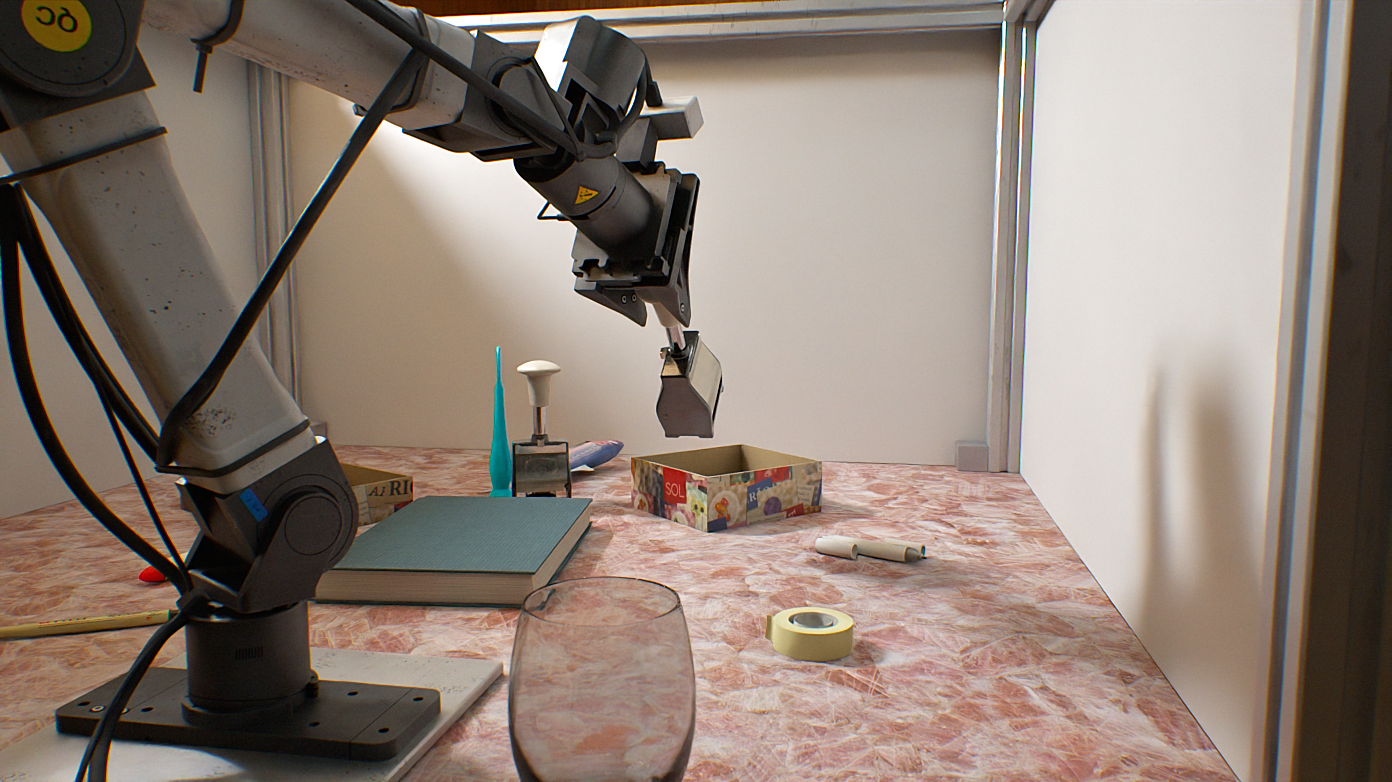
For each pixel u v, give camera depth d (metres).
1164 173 0.668
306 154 1.487
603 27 0.686
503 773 0.516
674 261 0.750
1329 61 0.332
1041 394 1.152
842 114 1.343
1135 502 0.724
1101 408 0.841
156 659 0.669
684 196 0.774
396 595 0.783
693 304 1.407
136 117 0.464
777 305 1.386
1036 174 1.225
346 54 0.546
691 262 1.401
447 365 1.484
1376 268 0.328
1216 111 0.566
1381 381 0.338
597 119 0.695
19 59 0.418
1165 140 0.668
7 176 0.464
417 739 0.535
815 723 0.574
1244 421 0.513
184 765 0.506
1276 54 0.481
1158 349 0.673
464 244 1.459
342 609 0.771
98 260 0.468
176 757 0.515
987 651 0.686
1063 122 1.049
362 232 1.485
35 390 0.497
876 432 1.381
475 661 0.644
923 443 1.371
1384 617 0.339
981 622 0.744
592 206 0.699
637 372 1.433
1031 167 1.268
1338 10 0.326
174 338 0.492
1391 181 0.331
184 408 0.486
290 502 0.528
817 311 1.377
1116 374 0.791
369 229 1.483
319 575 0.539
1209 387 0.568
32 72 0.422
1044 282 1.148
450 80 0.585
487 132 0.606
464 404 1.486
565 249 1.432
